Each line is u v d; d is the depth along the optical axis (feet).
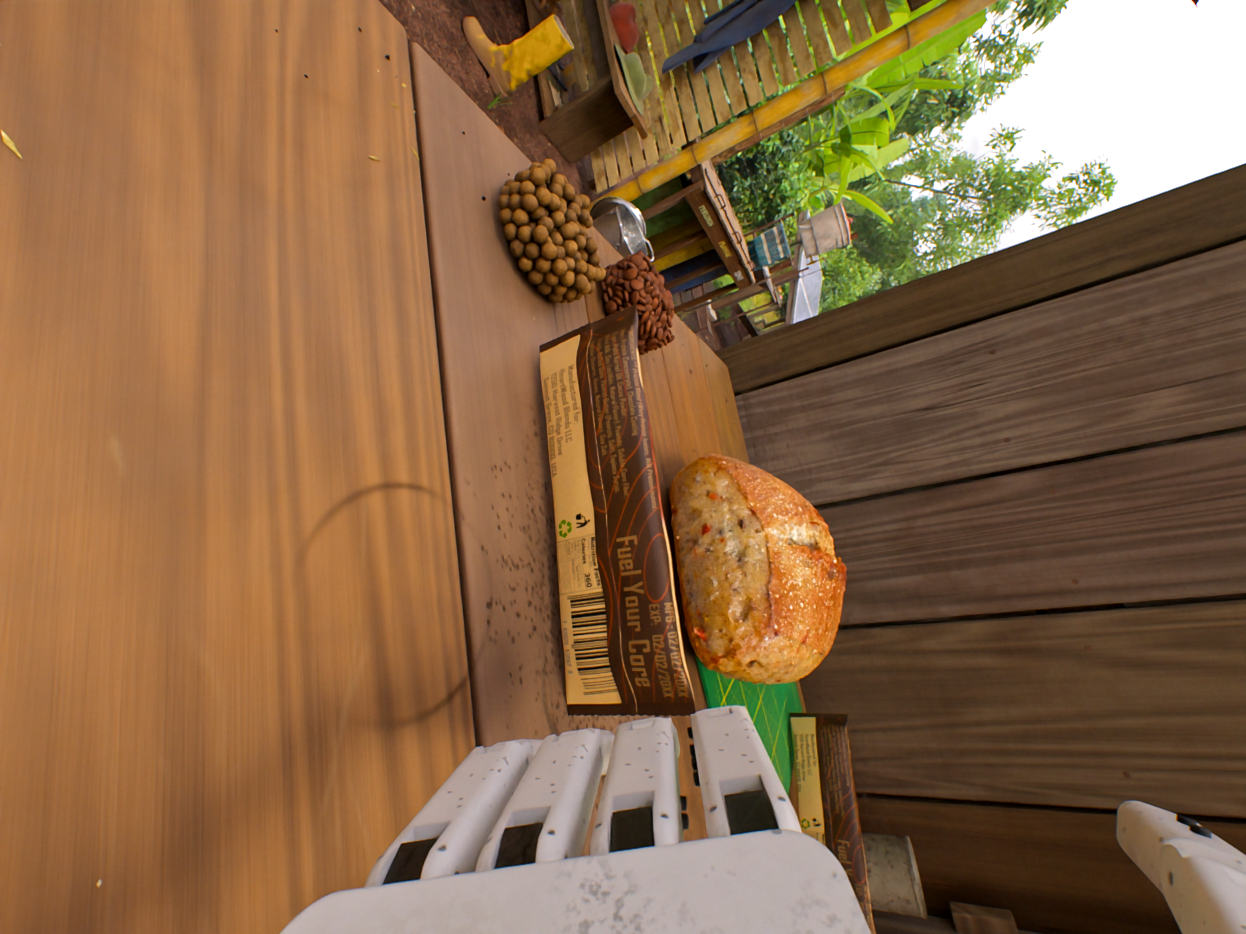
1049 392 1.904
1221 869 0.240
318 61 0.588
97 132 0.376
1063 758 1.778
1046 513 1.870
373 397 0.541
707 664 1.019
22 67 0.347
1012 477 1.930
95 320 0.348
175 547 0.357
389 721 0.467
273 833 0.367
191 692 0.345
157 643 0.336
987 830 1.860
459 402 0.661
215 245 0.432
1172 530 1.702
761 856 0.207
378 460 0.527
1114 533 1.772
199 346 0.402
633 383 0.734
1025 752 1.830
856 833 1.430
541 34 6.135
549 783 0.327
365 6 0.688
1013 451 1.939
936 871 1.922
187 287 0.405
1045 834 1.781
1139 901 1.652
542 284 0.883
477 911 0.210
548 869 0.221
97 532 0.323
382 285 0.591
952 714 1.947
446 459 0.616
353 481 0.495
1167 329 1.761
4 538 0.288
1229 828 1.574
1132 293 1.816
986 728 1.892
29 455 0.305
